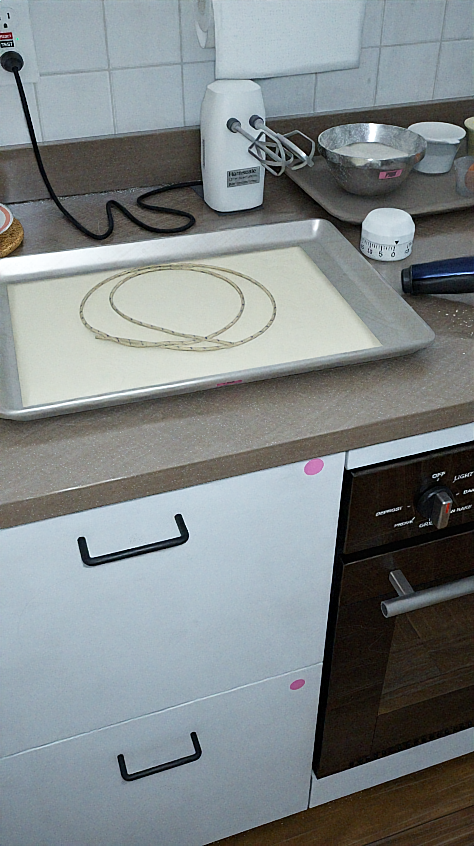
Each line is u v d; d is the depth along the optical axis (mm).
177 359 833
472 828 1337
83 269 997
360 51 1109
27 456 711
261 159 941
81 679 877
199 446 722
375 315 907
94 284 966
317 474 805
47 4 1052
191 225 1101
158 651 892
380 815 1354
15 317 903
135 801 1072
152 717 966
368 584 931
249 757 1102
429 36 1250
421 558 935
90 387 793
